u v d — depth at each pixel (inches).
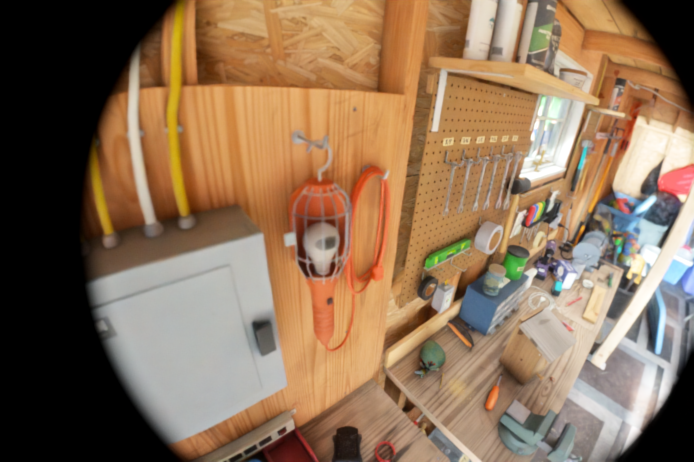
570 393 74.12
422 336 43.12
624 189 166.56
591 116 59.89
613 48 39.21
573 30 38.16
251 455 26.26
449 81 23.21
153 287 10.50
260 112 14.49
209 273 12.02
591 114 59.26
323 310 19.59
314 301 19.23
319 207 18.57
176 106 11.47
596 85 59.43
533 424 29.75
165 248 11.11
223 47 14.93
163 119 11.47
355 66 21.48
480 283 47.89
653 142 147.54
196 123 12.56
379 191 23.35
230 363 14.80
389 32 21.10
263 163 15.81
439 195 29.47
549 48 27.02
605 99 70.53
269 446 26.91
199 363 13.36
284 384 18.94
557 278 62.49
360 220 23.24
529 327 36.75
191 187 13.60
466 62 19.49
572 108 56.95
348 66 21.08
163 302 10.96
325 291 18.66
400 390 39.61
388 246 28.61
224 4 13.80
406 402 65.43
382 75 22.89
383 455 28.89
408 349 41.54
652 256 132.32
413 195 33.59
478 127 29.18
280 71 17.88
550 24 20.64
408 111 22.76
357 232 23.59
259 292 14.45
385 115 20.44
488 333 47.32
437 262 33.92
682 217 58.91
